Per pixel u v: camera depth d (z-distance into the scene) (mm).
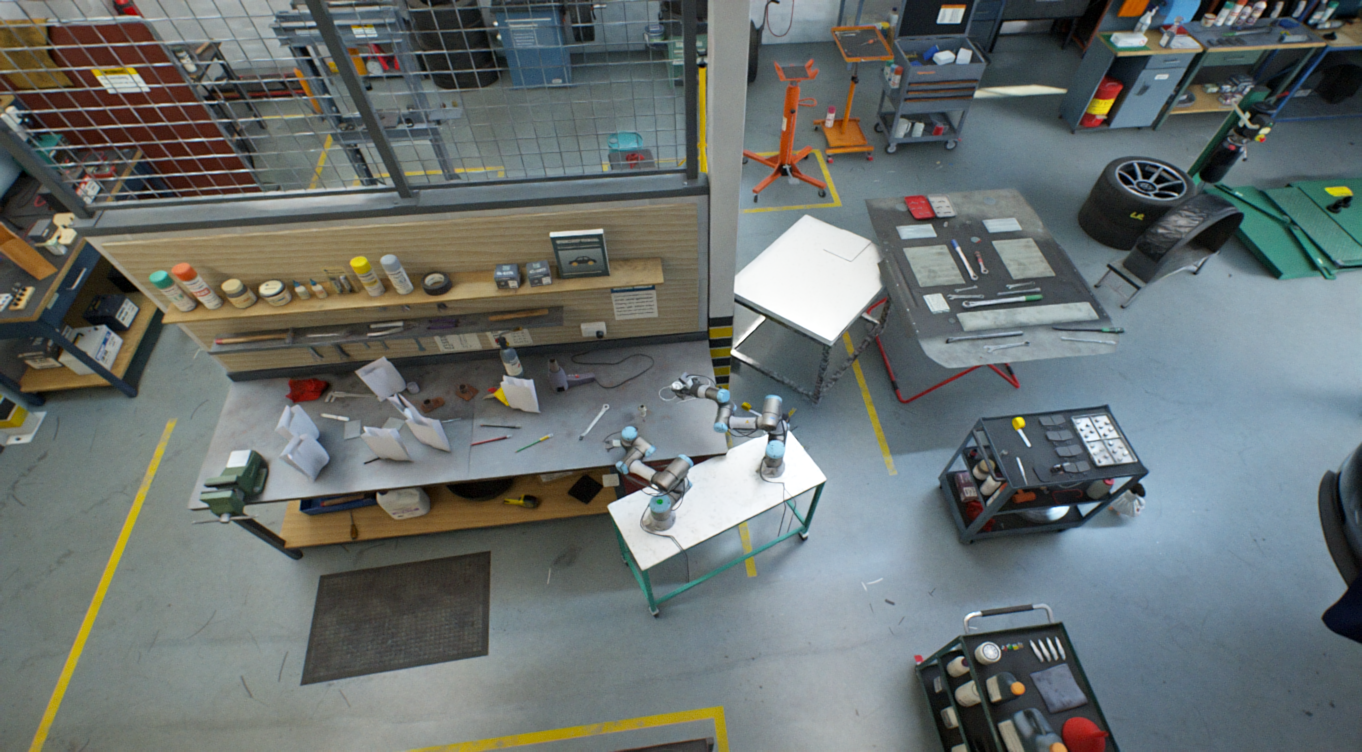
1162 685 3478
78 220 2631
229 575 3744
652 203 2881
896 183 6026
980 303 3886
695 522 3104
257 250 2783
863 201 5861
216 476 3153
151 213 2673
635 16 7095
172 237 2706
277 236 2737
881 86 7032
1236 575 3847
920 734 3319
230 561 3793
